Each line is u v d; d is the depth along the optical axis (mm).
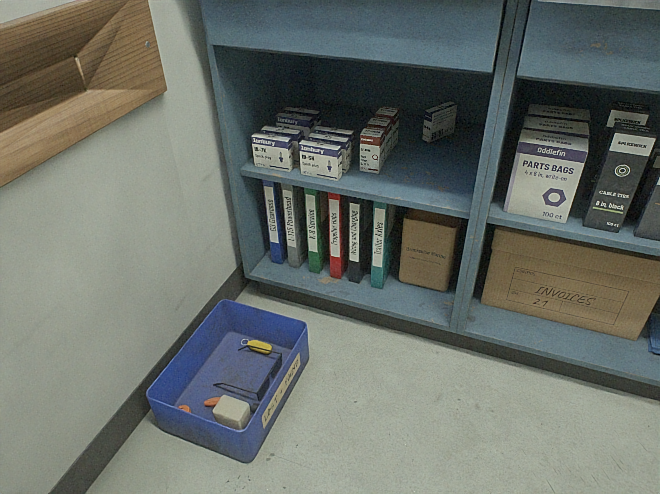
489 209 1113
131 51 904
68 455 1007
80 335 970
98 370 1039
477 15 825
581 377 1265
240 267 1524
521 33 833
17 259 804
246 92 1237
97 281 983
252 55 1226
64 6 764
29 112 742
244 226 1378
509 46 852
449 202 1138
